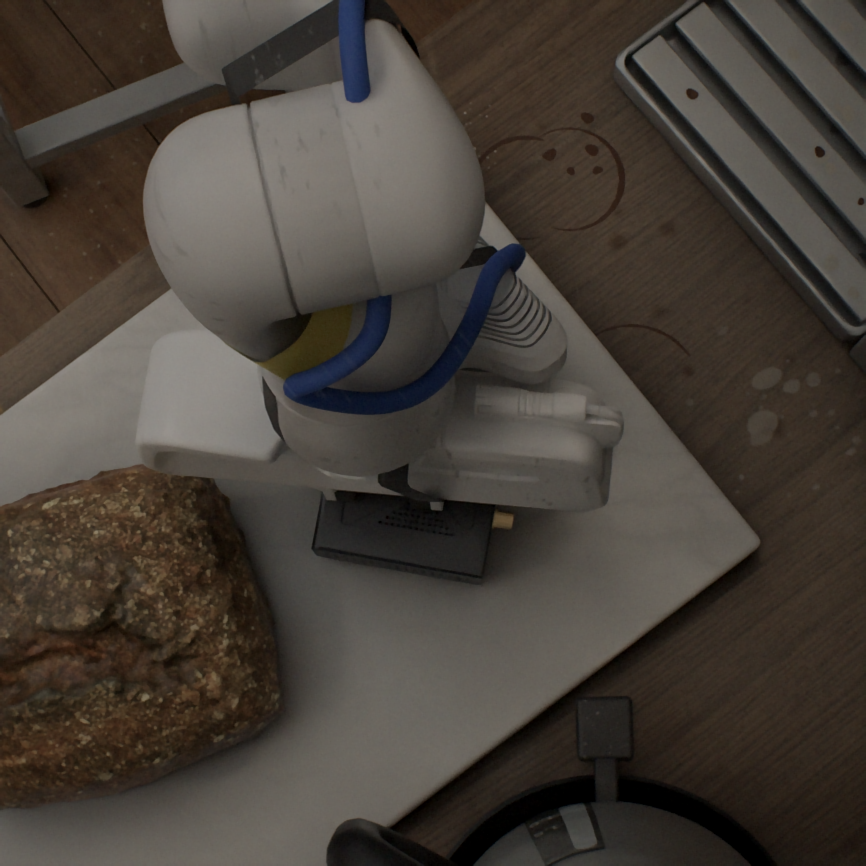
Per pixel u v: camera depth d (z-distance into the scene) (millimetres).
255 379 813
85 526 894
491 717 935
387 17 625
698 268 994
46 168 1981
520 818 936
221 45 652
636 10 1021
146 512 899
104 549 885
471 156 613
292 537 959
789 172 994
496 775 957
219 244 601
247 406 809
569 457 789
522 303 773
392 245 604
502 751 958
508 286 775
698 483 947
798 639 956
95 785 892
